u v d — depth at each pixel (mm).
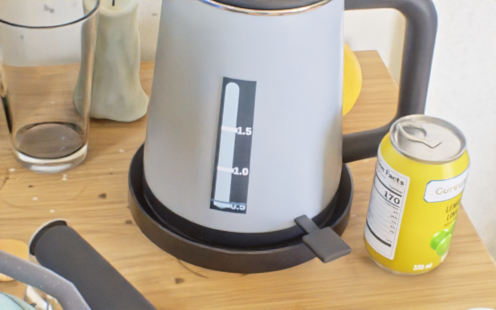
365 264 810
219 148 744
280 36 699
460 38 1073
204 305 765
